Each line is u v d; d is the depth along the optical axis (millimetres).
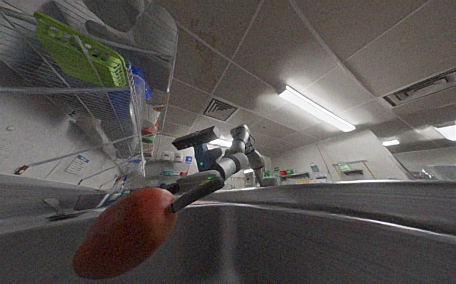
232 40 1327
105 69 506
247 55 1453
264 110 2352
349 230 214
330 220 233
